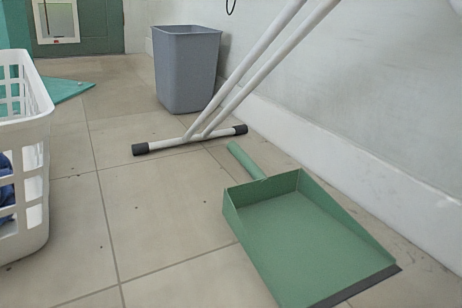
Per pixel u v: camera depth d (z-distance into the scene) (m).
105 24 1.918
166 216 0.553
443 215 0.449
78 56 1.901
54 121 0.952
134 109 1.059
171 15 1.528
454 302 0.403
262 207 0.575
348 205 0.588
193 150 0.787
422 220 0.478
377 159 0.542
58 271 0.441
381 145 0.544
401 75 0.498
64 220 0.540
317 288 0.418
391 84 0.515
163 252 0.476
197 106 1.033
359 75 0.570
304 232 0.516
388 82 0.520
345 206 0.585
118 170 0.694
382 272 0.444
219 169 0.703
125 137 0.853
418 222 0.484
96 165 0.713
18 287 0.416
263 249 0.480
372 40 0.539
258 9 0.843
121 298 0.403
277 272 0.441
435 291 0.419
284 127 0.770
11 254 0.445
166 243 0.493
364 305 0.398
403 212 0.505
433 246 0.467
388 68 0.517
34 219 0.536
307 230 0.521
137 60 1.832
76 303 0.396
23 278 0.429
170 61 0.944
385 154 0.538
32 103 0.648
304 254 0.472
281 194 0.610
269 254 0.471
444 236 0.451
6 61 0.815
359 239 0.503
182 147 0.802
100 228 0.522
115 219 0.544
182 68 0.953
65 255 0.468
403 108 0.501
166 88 1.024
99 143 0.817
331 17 0.616
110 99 1.155
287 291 0.413
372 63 0.544
